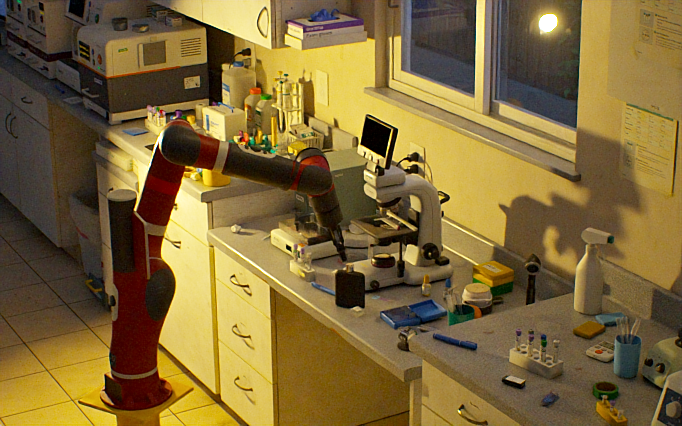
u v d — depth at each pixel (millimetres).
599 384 3301
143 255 3614
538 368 3385
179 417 5068
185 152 3682
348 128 5009
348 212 4736
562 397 3273
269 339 4485
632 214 3712
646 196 3647
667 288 3638
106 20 5747
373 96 4752
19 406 5142
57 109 6193
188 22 5671
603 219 3827
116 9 5755
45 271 6430
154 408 3786
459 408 3494
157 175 3867
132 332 3734
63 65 6072
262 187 4822
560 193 3980
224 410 5120
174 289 3777
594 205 3851
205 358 5014
